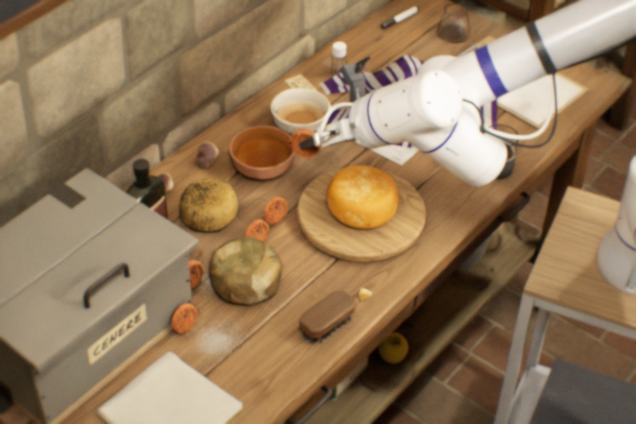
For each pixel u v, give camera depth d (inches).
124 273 82.74
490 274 130.07
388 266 96.49
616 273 98.53
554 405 116.04
